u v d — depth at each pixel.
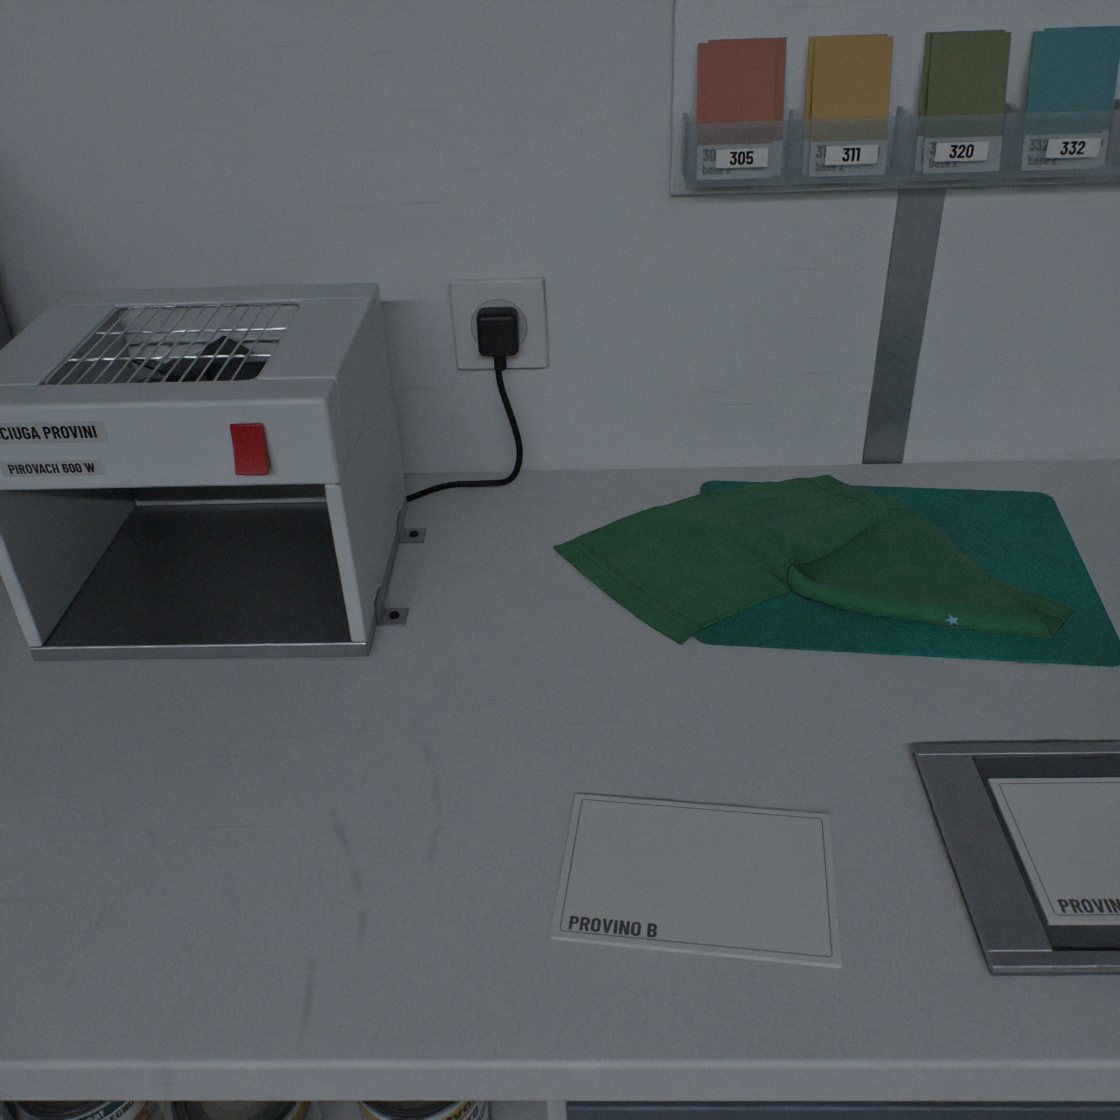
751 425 1.037
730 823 0.677
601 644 0.835
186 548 0.942
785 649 0.822
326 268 0.960
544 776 0.721
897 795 0.696
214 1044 0.568
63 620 0.861
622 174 0.910
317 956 0.611
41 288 0.976
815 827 0.672
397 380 1.019
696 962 0.599
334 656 0.832
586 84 0.872
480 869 0.658
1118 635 0.822
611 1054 0.556
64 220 0.941
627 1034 0.565
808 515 0.937
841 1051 0.553
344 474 0.762
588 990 0.587
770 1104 0.573
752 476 1.040
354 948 0.614
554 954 0.607
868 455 1.051
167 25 0.854
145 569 0.917
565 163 0.906
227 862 0.669
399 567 0.932
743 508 0.971
